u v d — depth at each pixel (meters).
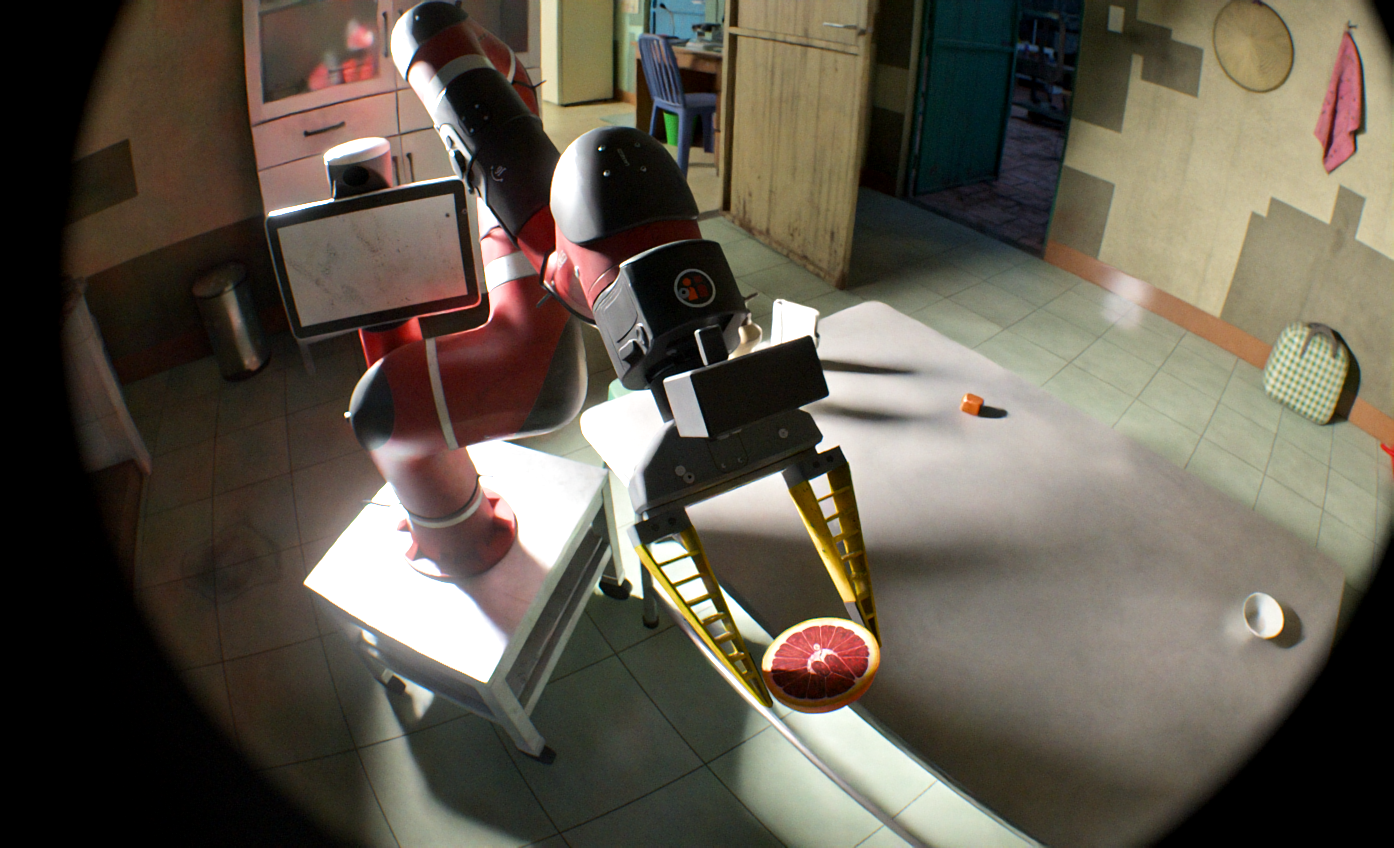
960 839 0.679
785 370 0.298
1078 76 2.458
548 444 1.607
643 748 0.871
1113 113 2.370
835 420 0.948
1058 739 0.450
